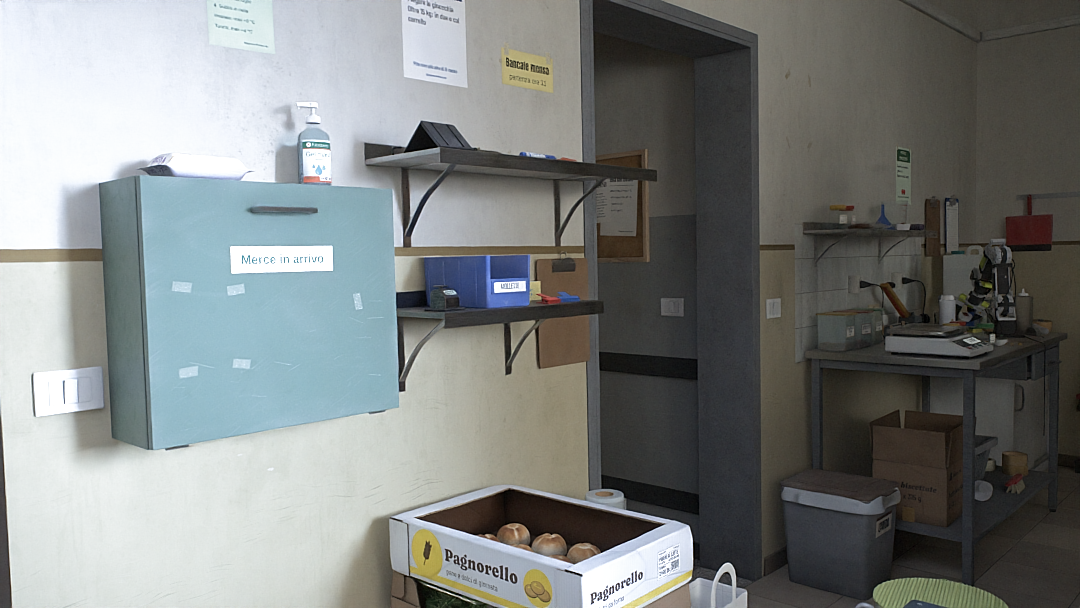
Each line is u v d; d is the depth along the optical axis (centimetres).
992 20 526.7
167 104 168.3
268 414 165.0
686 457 371.8
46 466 154.0
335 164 196.6
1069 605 314.3
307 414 171.3
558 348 251.9
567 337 254.8
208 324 155.9
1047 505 436.3
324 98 194.1
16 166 149.4
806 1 364.9
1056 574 343.9
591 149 262.3
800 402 369.5
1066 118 502.6
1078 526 402.4
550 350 249.4
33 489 152.6
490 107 231.8
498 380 236.4
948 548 376.5
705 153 347.4
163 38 167.4
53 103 153.5
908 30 450.0
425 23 214.7
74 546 157.8
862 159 411.0
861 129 409.3
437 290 193.5
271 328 165.1
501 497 231.4
